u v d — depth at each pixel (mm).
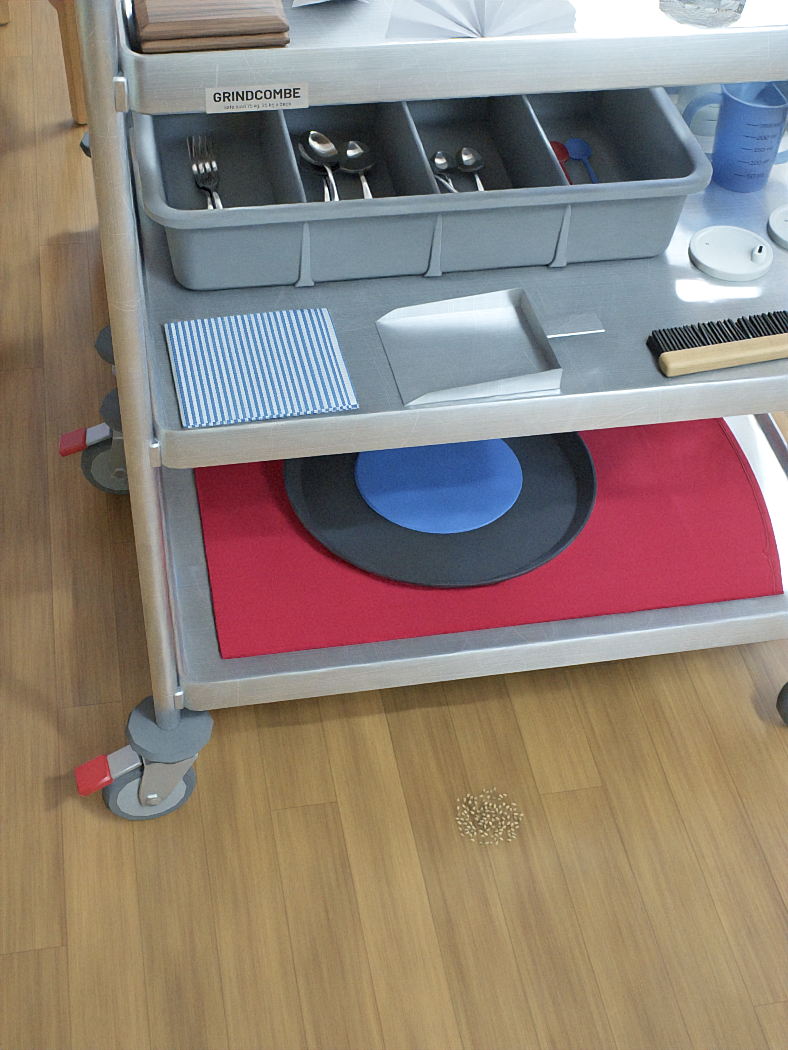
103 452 1867
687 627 1521
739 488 1699
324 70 996
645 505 1669
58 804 1593
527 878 1556
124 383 1161
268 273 1361
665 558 1613
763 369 1330
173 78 979
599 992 1468
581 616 1547
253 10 990
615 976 1481
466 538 1614
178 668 1450
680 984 1478
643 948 1505
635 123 1513
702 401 1290
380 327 1345
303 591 1553
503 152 1548
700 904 1543
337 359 1303
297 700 1707
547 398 1254
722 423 1779
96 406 2050
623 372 1317
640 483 1695
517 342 1339
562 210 1367
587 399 1262
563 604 1556
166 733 1480
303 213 1296
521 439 1732
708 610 1566
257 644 1497
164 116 1531
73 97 2529
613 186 1348
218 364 1289
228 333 1320
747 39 1041
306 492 1652
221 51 977
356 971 1472
